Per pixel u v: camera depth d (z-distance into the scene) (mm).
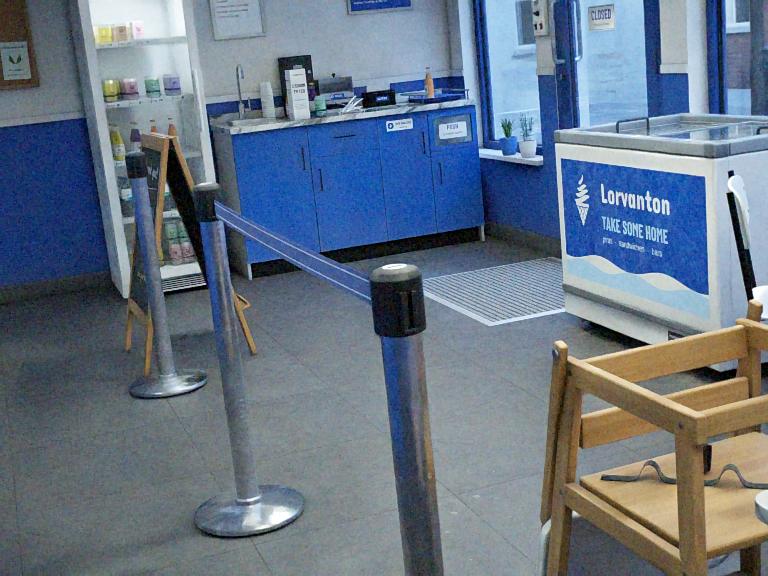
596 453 3345
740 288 3732
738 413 1594
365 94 6908
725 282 3706
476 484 3204
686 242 3823
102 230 6603
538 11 5923
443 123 6662
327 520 3062
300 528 3028
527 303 5218
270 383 4382
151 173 4765
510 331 4785
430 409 3887
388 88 6962
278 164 6339
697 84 4850
